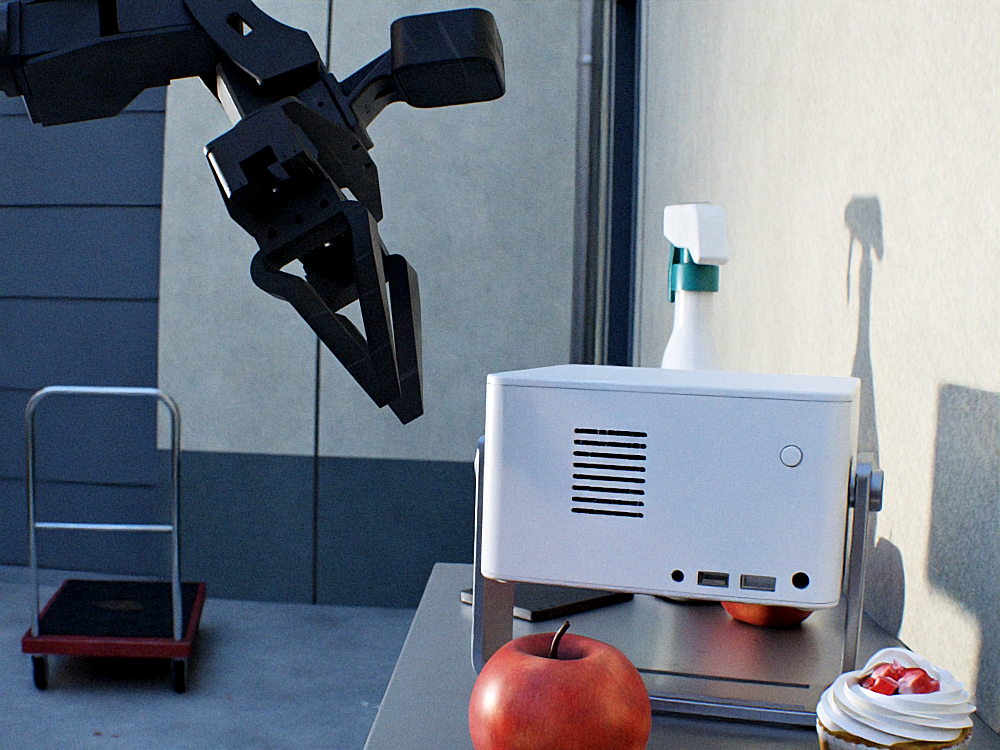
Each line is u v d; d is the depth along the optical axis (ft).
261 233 1.572
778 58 3.696
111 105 1.872
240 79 1.745
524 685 1.458
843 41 2.871
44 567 15.295
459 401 14.034
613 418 1.768
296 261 14.022
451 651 2.186
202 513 14.238
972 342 1.974
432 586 2.705
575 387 1.785
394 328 1.770
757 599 1.706
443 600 2.577
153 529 10.367
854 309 2.771
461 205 13.907
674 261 2.820
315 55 1.726
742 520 1.709
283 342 14.081
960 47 2.020
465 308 13.971
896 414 2.411
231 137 1.508
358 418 14.094
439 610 2.488
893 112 2.454
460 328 13.986
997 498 1.829
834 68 2.969
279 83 1.730
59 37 1.731
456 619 2.419
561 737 1.432
